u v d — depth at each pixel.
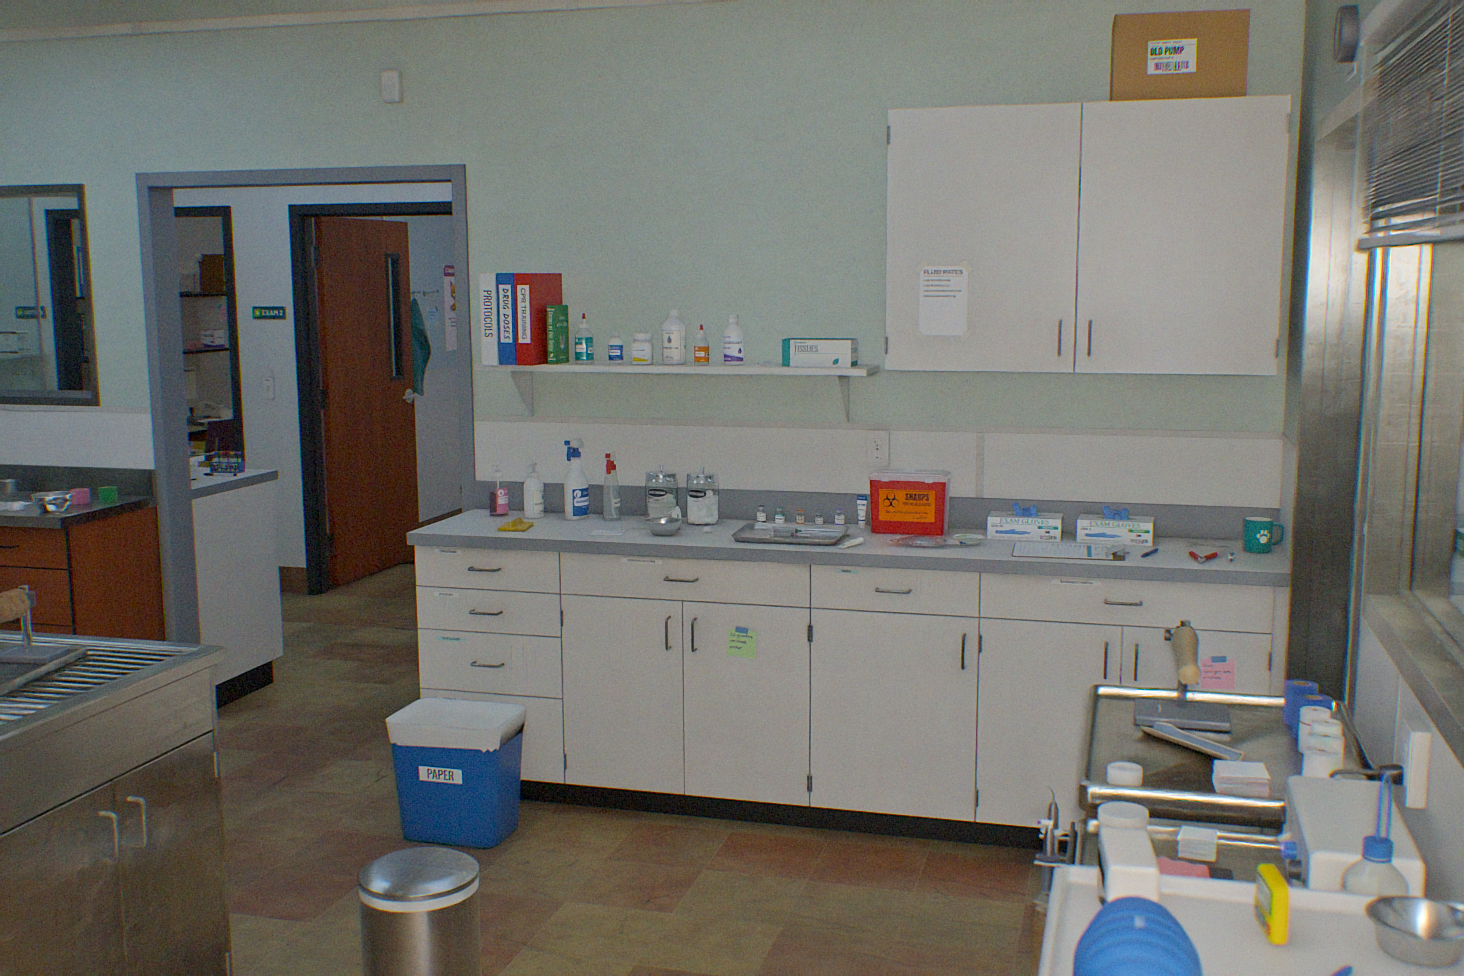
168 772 3.049
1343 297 3.771
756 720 4.466
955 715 4.297
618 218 4.848
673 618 4.489
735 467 4.867
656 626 4.508
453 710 4.620
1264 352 4.062
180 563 5.548
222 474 5.997
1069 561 4.132
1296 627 3.938
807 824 4.561
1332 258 3.764
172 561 5.501
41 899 2.701
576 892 4.090
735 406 4.836
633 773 4.602
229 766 5.160
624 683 4.565
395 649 6.770
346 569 8.186
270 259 7.711
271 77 5.109
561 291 4.921
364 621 7.324
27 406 5.580
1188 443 4.470
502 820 4.439
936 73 4.507
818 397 4.757
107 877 2.876
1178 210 4.068
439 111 4.961
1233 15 4.021
